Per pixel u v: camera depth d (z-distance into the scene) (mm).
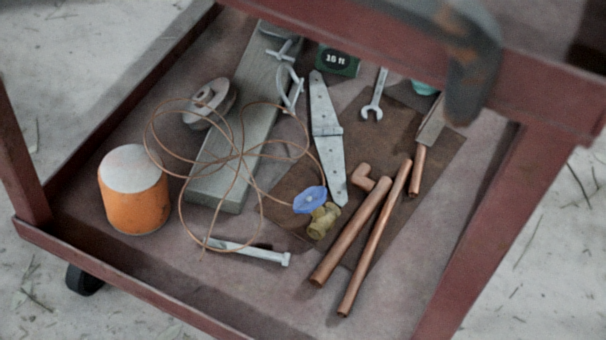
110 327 1134
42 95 1423
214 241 1003
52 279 1179
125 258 989
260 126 1107
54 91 1433
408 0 277
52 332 1123
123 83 1461
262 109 1130
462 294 601
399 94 1228
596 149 1457
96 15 1580
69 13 1577
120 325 1139
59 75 1460
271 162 1114
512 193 483
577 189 1388
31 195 920
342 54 1200
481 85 335
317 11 436
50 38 1524
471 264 564
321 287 973
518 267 1268
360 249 1025
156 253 998
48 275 1181
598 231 1331
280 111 1181
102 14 1584
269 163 1112
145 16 1591
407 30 415
